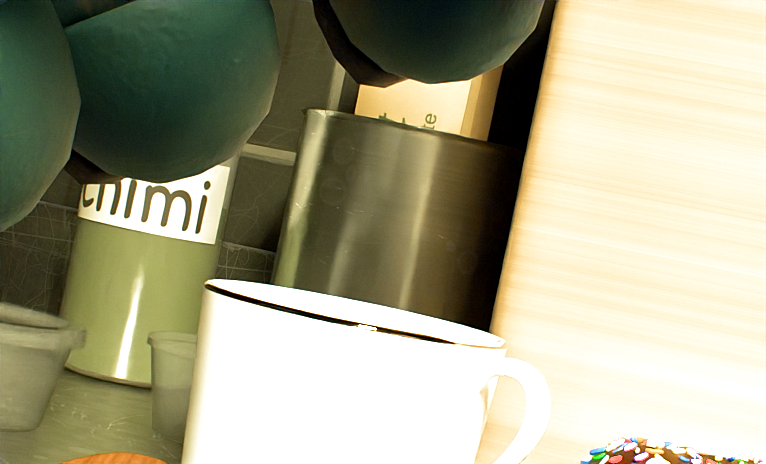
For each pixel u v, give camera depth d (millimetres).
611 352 511
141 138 87
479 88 631
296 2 745
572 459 513
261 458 440
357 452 437
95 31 85
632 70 514
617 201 513
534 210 520
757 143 501
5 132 71
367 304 519
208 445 452
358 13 96
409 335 436
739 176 502
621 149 514
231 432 445
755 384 497
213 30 86
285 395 437
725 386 500
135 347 651
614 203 513
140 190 649
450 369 444
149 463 403
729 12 505
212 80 87
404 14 94
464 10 94
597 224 515
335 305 518
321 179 613
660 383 506
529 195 521
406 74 99
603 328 512
